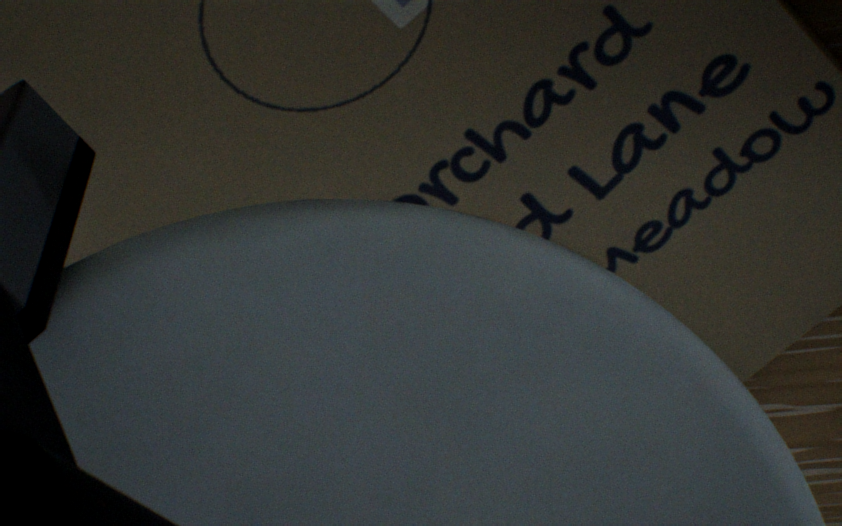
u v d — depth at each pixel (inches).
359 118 10.93
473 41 10.85
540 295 5.80
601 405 5.87
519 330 5.80
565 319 5.82
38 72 10.38
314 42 10.64
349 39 10.68
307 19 10.57
